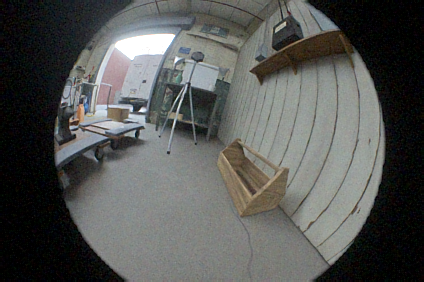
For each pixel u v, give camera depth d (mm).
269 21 501
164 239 162
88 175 144
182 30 1121
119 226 109
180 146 950
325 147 247
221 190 487
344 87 117
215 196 431
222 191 481
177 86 1180
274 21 415
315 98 294
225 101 1931
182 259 120
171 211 276
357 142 93
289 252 135
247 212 333
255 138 783
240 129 1081
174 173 510
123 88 1972
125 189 254
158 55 1987
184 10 671
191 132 1808
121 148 500
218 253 165
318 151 280
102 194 151
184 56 1422
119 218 134
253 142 801
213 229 254
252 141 821
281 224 288
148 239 135
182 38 1224
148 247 111
